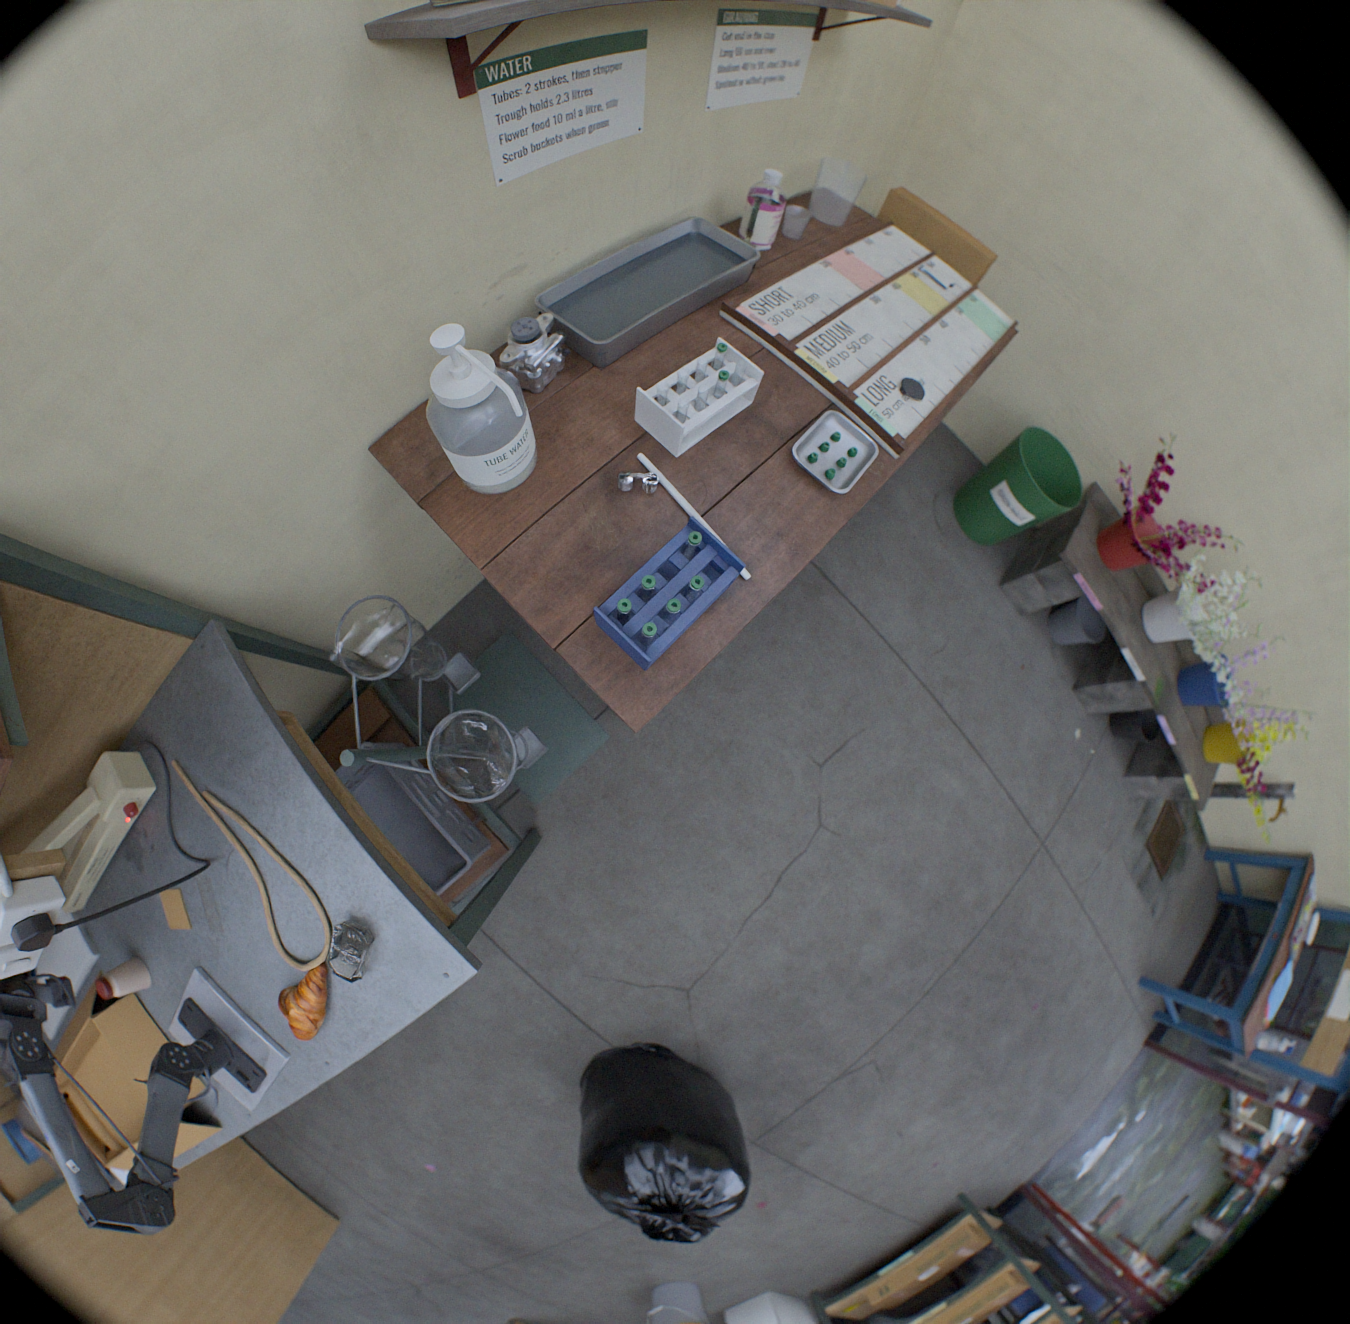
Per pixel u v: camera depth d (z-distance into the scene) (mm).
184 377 385
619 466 706
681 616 612
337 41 174
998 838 1395
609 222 661
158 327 311
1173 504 945
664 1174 781
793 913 1370
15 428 229
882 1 225
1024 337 1074
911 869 1386
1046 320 961
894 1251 1029
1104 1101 1118
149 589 549
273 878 571
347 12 147
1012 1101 1187
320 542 824
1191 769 1030
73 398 276
